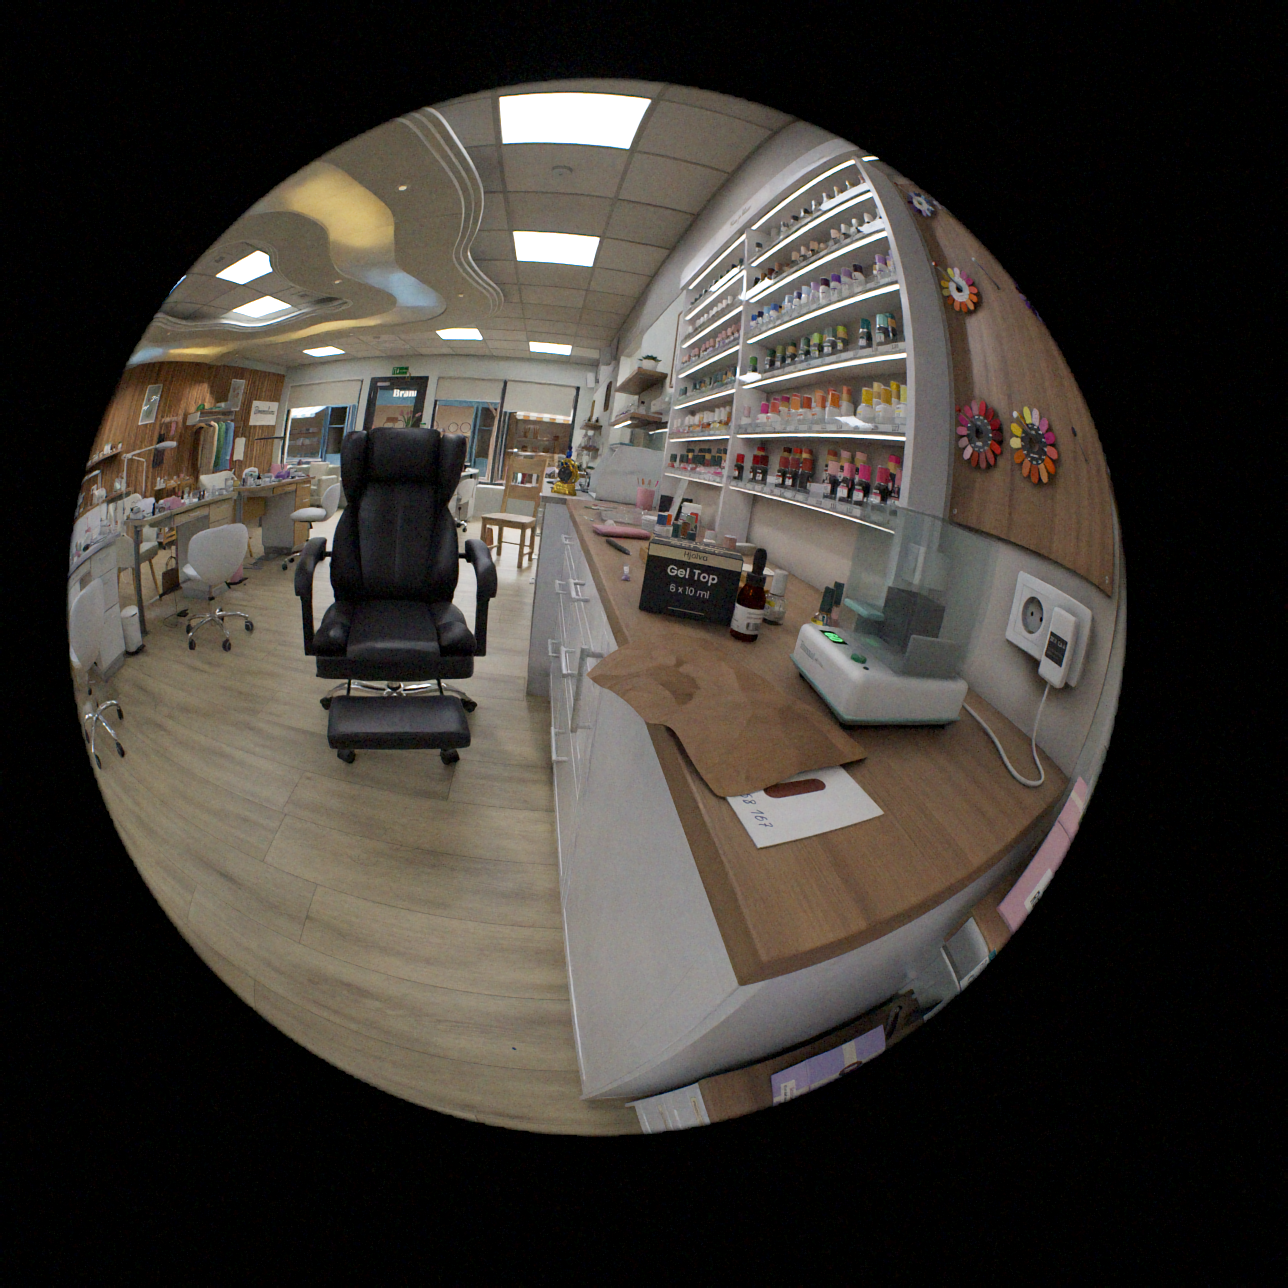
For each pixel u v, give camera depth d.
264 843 0.944
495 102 0.561
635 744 0.491
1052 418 0.240
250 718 1.498
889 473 0.595
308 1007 0.449
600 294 3.495
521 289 3.472
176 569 2.480
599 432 5.533
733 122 0.664
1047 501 0.294
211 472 4.303
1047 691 0.259
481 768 1.620
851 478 0.690
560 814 1.175
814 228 0.661
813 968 0.159
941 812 0.224
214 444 4.152
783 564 1.048
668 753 0.312
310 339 4.041
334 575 1.533
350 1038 0.414
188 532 2.292
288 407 6.362
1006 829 0.182
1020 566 0.366
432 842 1.212
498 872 1.155
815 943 0.142
